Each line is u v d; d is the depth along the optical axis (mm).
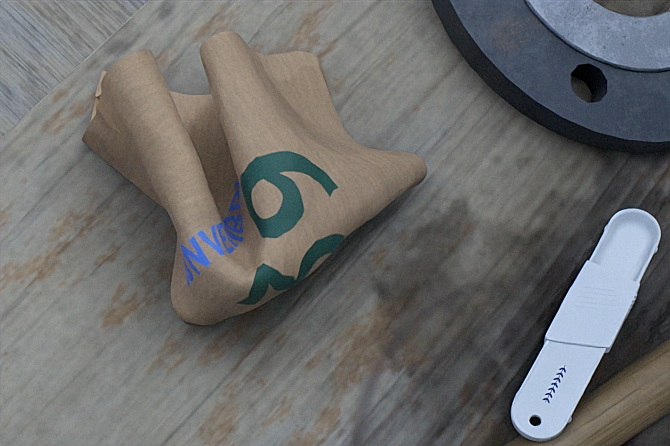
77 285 469
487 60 494
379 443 458
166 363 462
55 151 484
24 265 470
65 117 489
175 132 425
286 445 455
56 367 459
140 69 429
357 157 445
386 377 466
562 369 452
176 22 504
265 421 458
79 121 489
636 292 462
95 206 479
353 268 478
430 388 465
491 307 477
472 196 490
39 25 1275
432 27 512
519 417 444
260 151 417
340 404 461
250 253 426
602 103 490
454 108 501
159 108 426
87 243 474
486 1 500
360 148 463
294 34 507
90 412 455
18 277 468
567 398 444
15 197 478
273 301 472
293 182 414
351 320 472
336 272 477
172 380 460
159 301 469
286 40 505
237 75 426
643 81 495
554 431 438
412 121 498
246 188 421
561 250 486
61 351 461
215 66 429
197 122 486
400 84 503
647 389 447
